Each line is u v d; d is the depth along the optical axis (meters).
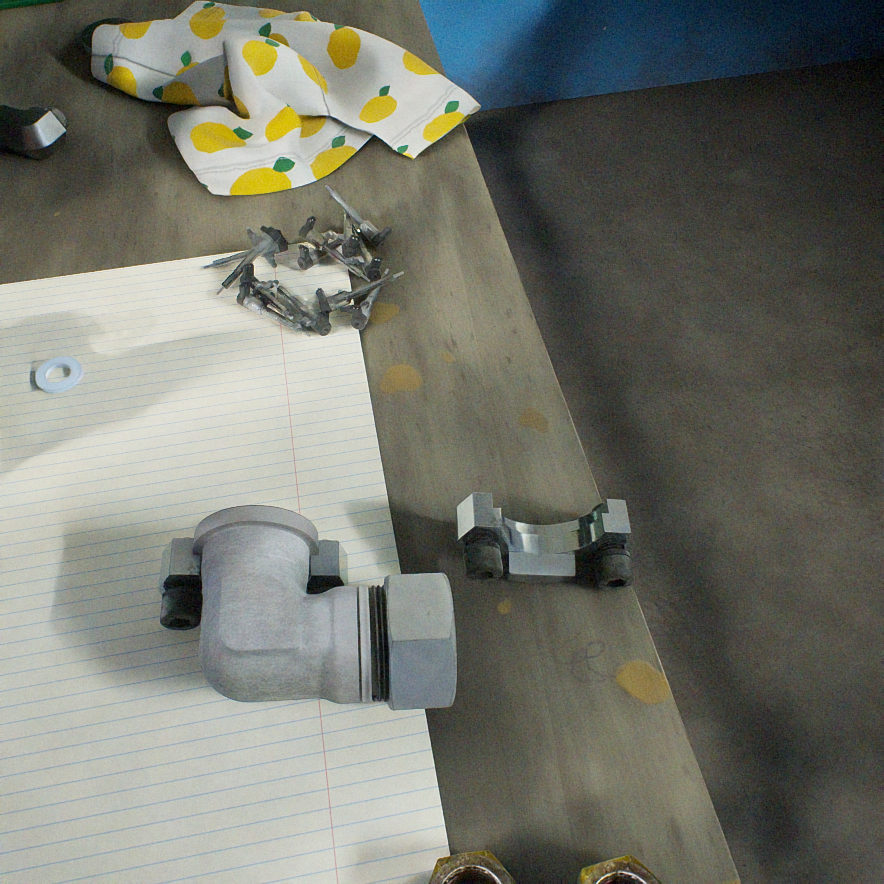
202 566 0.353
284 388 0.463
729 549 1.264
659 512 1.304
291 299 0.494
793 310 1.544
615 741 0.351
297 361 0.474
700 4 1.824
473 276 0.512
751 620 1.198
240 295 0.492
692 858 0.325
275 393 0.461
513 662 0.372
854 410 1.410
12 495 0.426
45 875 0.325
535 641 0.377
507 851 0.328
